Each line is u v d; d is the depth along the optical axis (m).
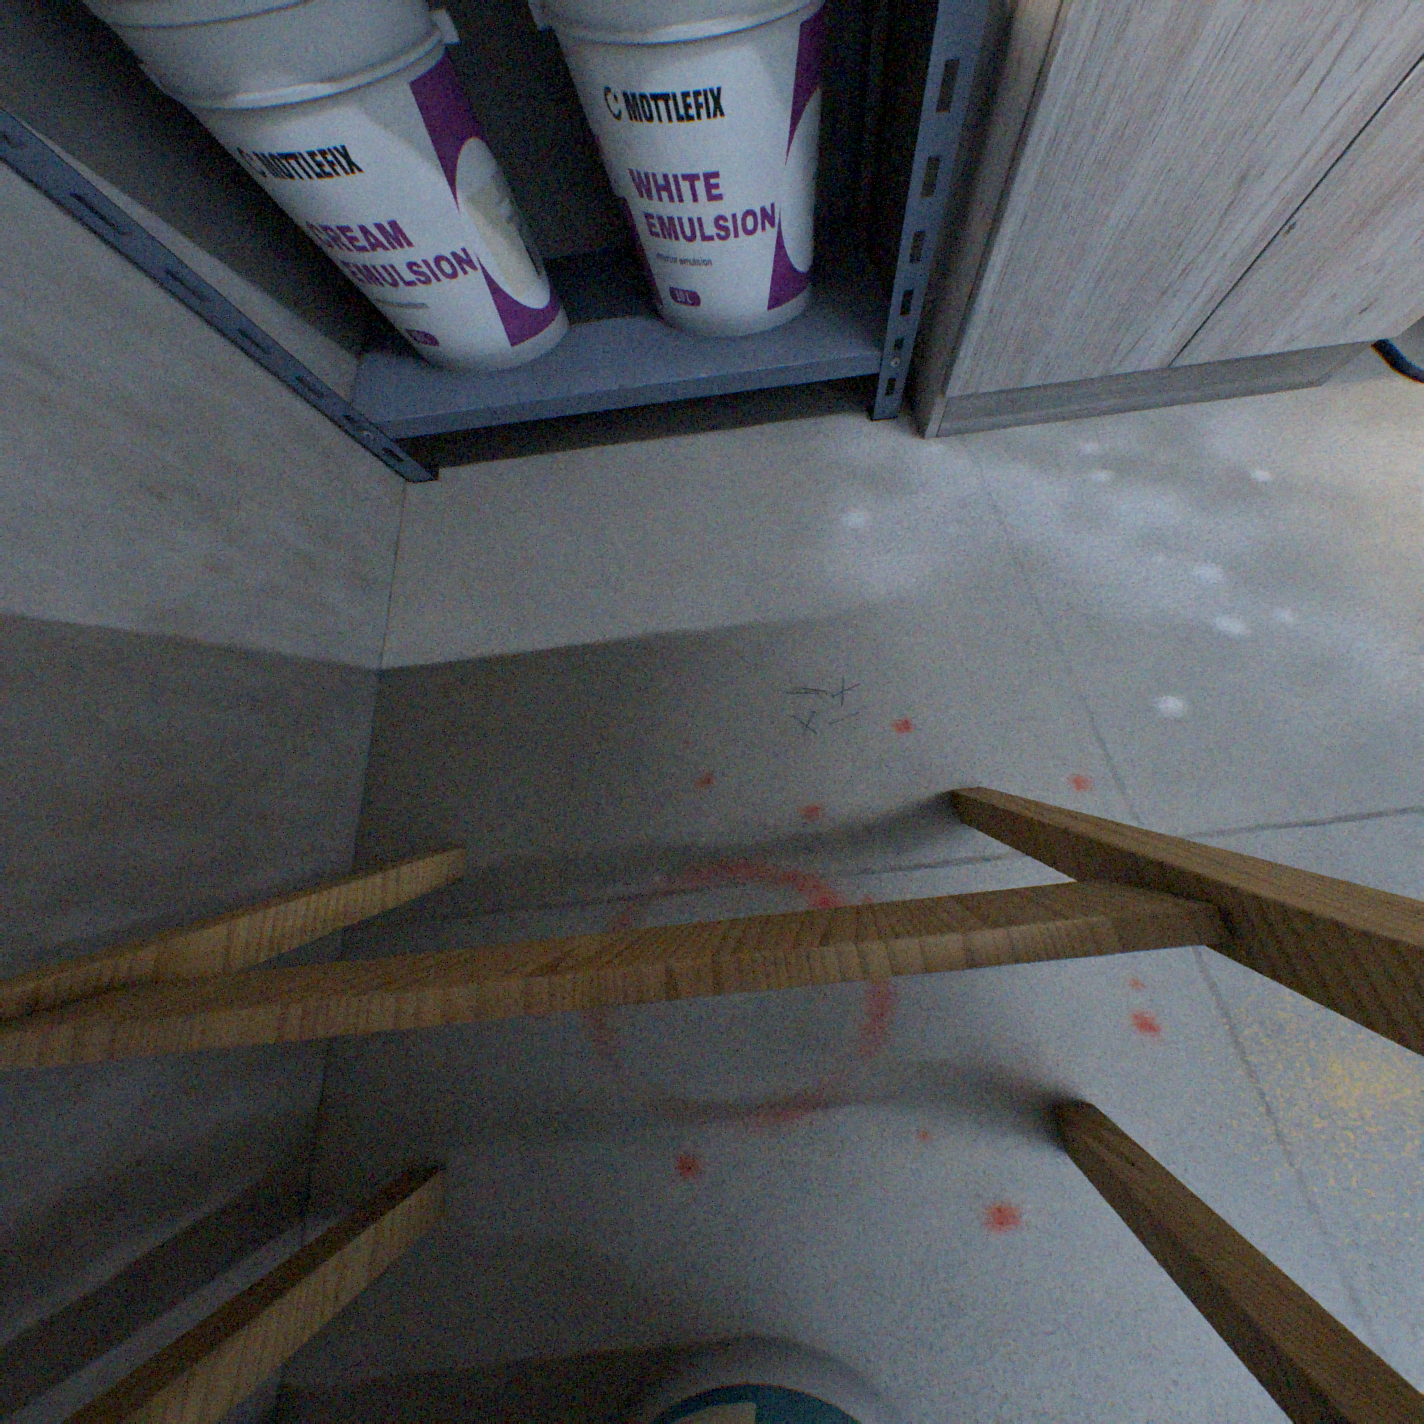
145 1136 0.294
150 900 0.318
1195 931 0.159
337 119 0.353
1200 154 0.342
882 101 0.524
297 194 0.396
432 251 0.441
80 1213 0.265
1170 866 0.183
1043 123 0.316
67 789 0.292
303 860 0.416
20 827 0.272
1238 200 0.373
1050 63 0.292
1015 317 0.448
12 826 0.269
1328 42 0.295
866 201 0.624
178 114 0.444
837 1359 0.319
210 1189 0.317
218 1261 0.314
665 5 0.319
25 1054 0.169
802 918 0.208
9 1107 0.250
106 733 0.314
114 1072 0.287
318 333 0.549
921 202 0.398
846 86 0.518
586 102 0.393
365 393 0.564
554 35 0.465
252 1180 0.339
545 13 0.356
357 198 0.396
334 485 0.528
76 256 0.350
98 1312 0.264
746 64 0.351
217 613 0.391
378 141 0.370
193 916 0.337
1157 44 0.287
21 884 0.268
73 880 0.287
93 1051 0.168
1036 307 0.440
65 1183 0.262
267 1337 0.249
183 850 0.339
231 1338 0.236
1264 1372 0.190
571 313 0.593
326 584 0.493
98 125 0.380
